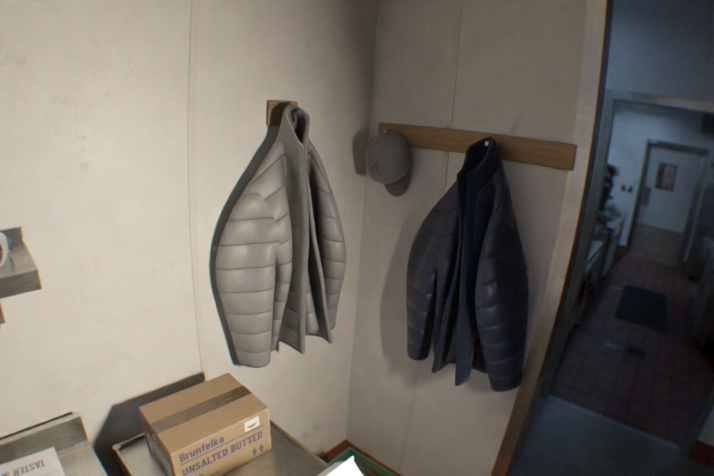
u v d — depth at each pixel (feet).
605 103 6.997
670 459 6.833
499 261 3.930
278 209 4.038
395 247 5.457
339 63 4.651
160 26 3.010
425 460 5.812
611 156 21.803
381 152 4.715
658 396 8.957
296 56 4.164
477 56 4.158
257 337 4.269
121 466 3.416
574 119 3.637
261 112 4.048
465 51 4.235
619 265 19.938
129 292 3.458
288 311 4.651
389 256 5.554
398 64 4.847
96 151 2.931
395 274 5.544
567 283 4.209
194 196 3.731
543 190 4.006
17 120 2.409
